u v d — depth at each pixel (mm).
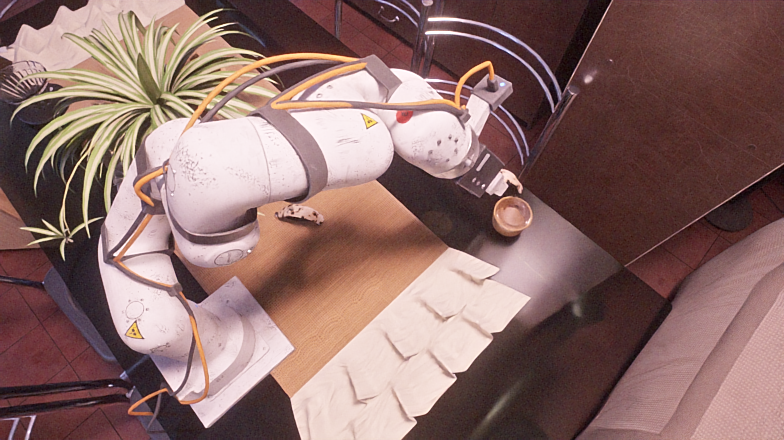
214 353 656
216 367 673
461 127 466
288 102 377
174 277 560
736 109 685
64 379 1452
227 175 337
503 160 1822
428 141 441
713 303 1101
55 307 1555
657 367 1109
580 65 834
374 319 792
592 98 866
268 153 353
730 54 638
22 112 972
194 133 338
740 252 1164
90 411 1410
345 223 874
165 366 674
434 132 437
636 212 993
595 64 810
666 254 1644
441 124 437
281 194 377
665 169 857
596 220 1114
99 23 1081
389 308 800
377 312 798
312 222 875
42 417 1403
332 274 828
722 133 727
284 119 368
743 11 592
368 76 456
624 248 1110
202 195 338
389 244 855
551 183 1143
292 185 375
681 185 856
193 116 409
